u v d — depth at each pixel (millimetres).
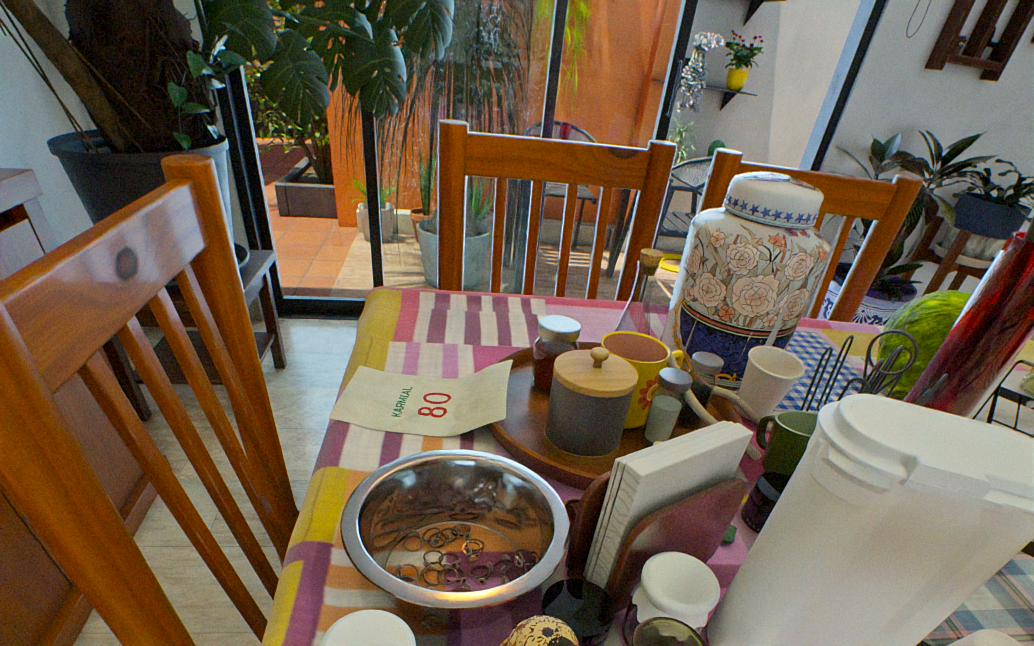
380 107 1801
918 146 2249
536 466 631
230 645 1285
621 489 419
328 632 362
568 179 1071
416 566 522
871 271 1219
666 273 3612
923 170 2079
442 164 1023
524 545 538
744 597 426
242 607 670
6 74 1560
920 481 294
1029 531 300
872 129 2193
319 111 1654
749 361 732
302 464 1802
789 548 372
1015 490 288
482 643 466
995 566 324
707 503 454
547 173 1060
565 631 366
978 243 2275
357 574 508
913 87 2091
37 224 1134
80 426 1307
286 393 2110
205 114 1450
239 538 686
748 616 426
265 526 776
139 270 493
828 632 402
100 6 1232
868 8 1936
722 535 525
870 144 2234
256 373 788
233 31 1422
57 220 1818
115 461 1460
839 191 1110
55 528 398
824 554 355
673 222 2932
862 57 2025
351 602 484
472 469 537
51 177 1778
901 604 363
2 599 1062
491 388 701
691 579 429
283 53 1534
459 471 539
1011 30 1936
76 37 1277
